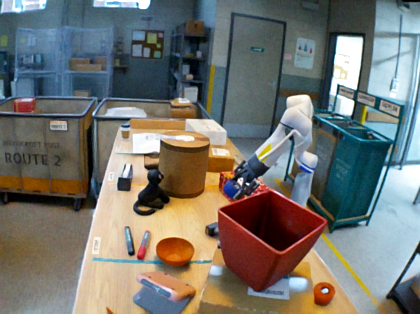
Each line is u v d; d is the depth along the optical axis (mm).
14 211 2219
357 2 3532
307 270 618
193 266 814
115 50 6360
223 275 610
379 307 1350
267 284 521
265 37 4387
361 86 3655
